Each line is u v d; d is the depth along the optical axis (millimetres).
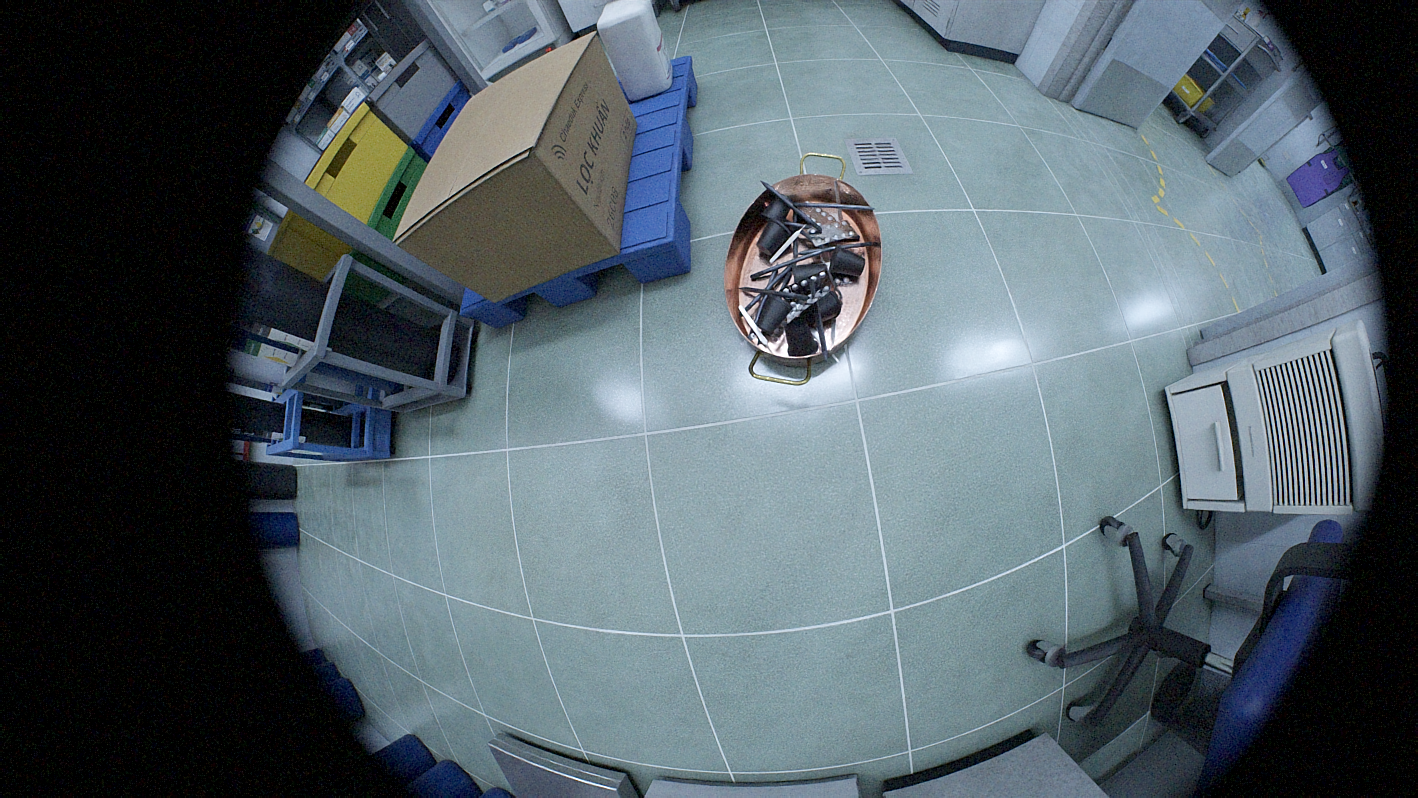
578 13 860
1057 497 524
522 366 589
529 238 382
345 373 297
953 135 758
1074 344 603
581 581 482
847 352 597
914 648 460
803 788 338
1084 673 408
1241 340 407
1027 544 503
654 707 414
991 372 588
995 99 832
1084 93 783
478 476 523
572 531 507
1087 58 644
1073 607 459
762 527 521
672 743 389
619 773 326
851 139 737
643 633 462
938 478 540
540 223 366
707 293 625
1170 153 888
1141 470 528
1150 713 325
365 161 216
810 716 421
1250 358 342
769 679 445
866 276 631
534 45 879
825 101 786
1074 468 537
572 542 501
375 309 314
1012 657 441
